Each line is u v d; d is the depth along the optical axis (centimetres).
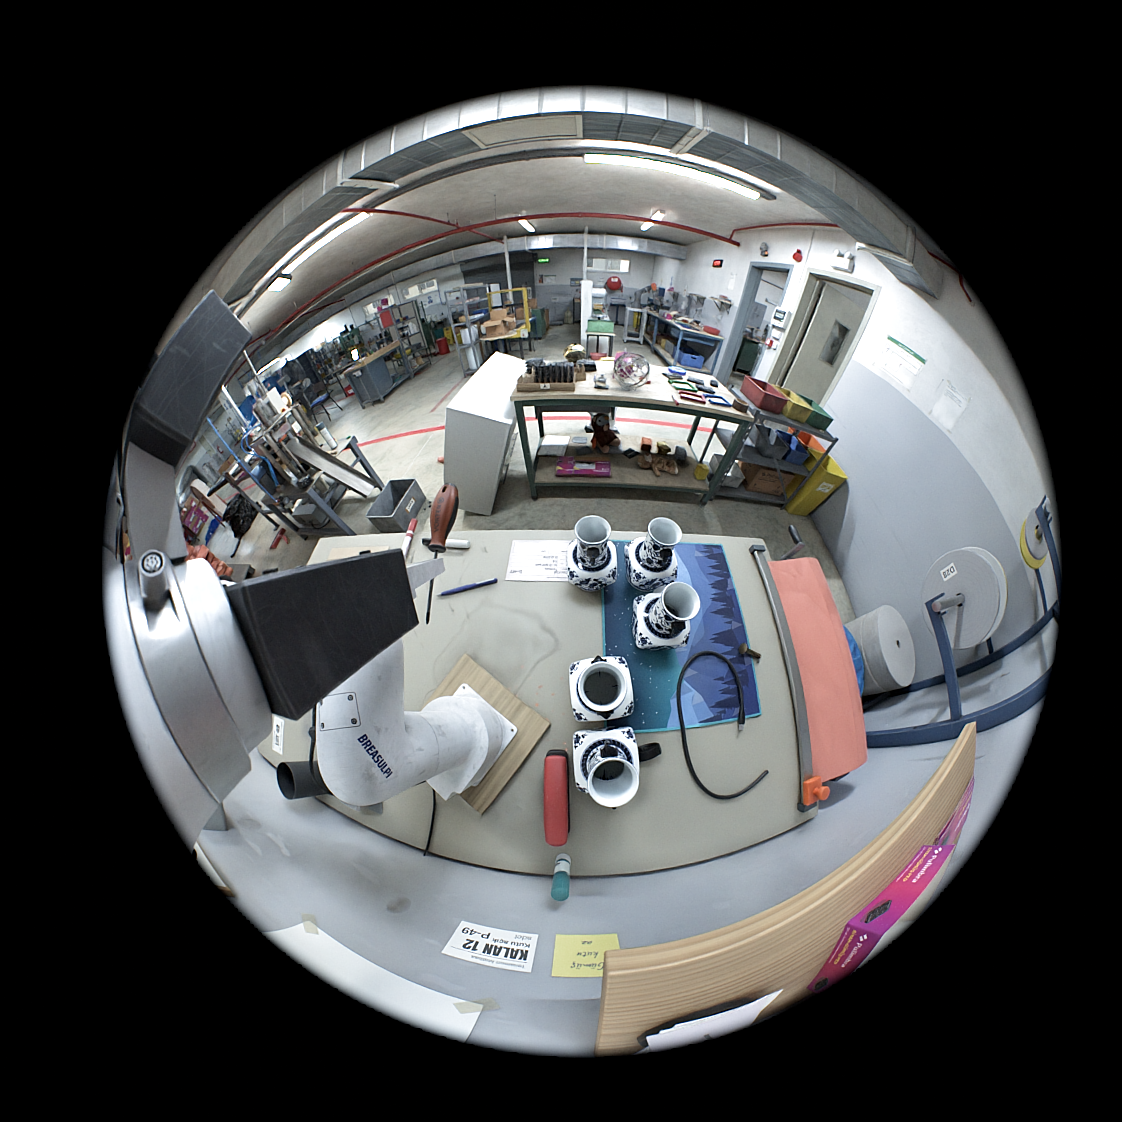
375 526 154.9
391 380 318.4
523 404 112.5
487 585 49.6
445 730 22.6
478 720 29.5
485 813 28.8
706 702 38.3
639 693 39.5
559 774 29.4
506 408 116.0
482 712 31.1
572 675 34.6
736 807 28.5
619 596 48.6
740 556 54.4
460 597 48.1
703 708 37.8
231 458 215.1
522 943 9.5
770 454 145.9
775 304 285.3
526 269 475.5
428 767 17.3
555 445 181.4
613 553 44.6
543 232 253.6
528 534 56.3
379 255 145.5
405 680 39.0
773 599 47.0
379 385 293.8
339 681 5.9
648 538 39.0
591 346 350.5
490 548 54.2
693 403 109.2
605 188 86.2
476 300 255.0
